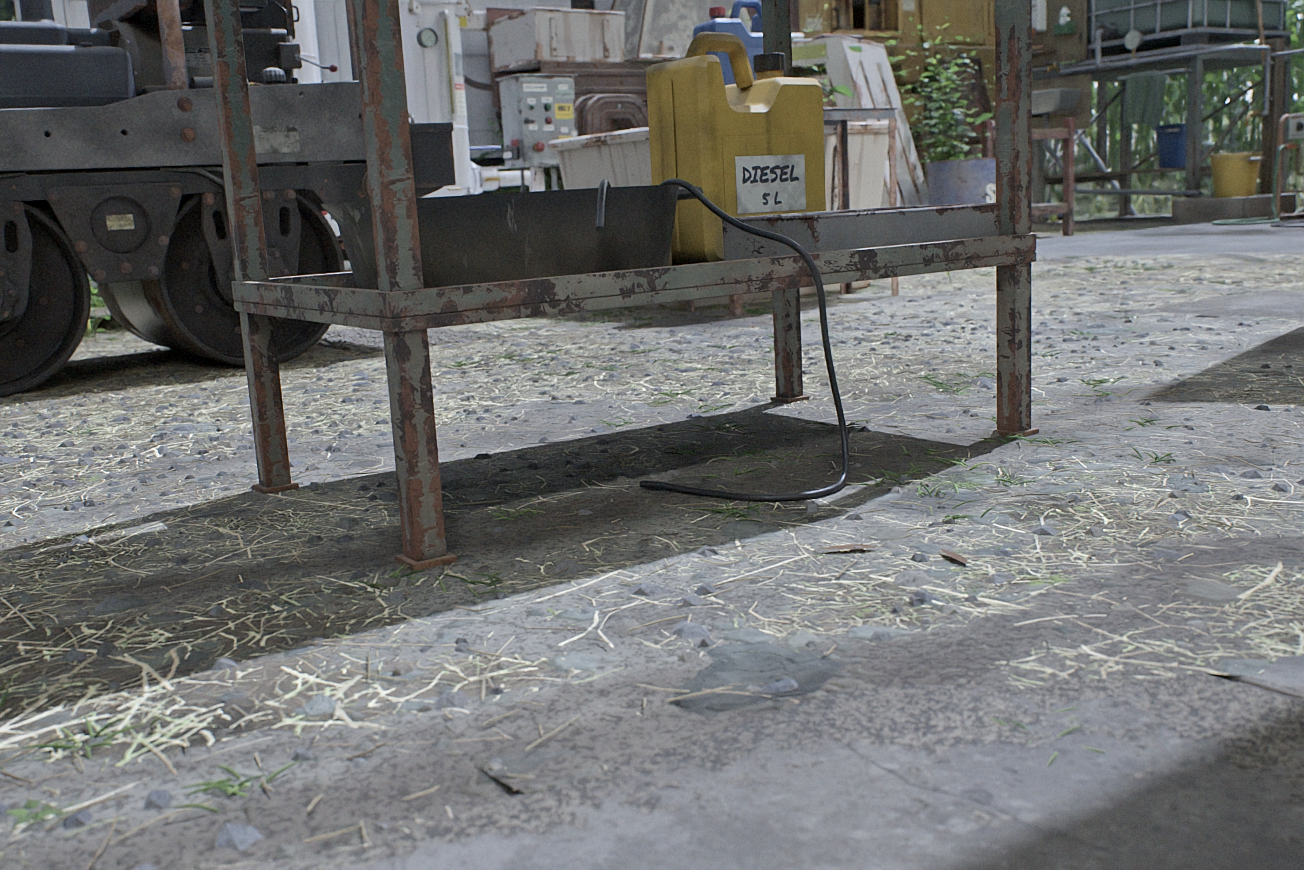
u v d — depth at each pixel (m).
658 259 1.313
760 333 2.827
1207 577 0.945
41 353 2.563
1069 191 6.579
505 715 0.771
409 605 1.006
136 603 1.053
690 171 1.572
